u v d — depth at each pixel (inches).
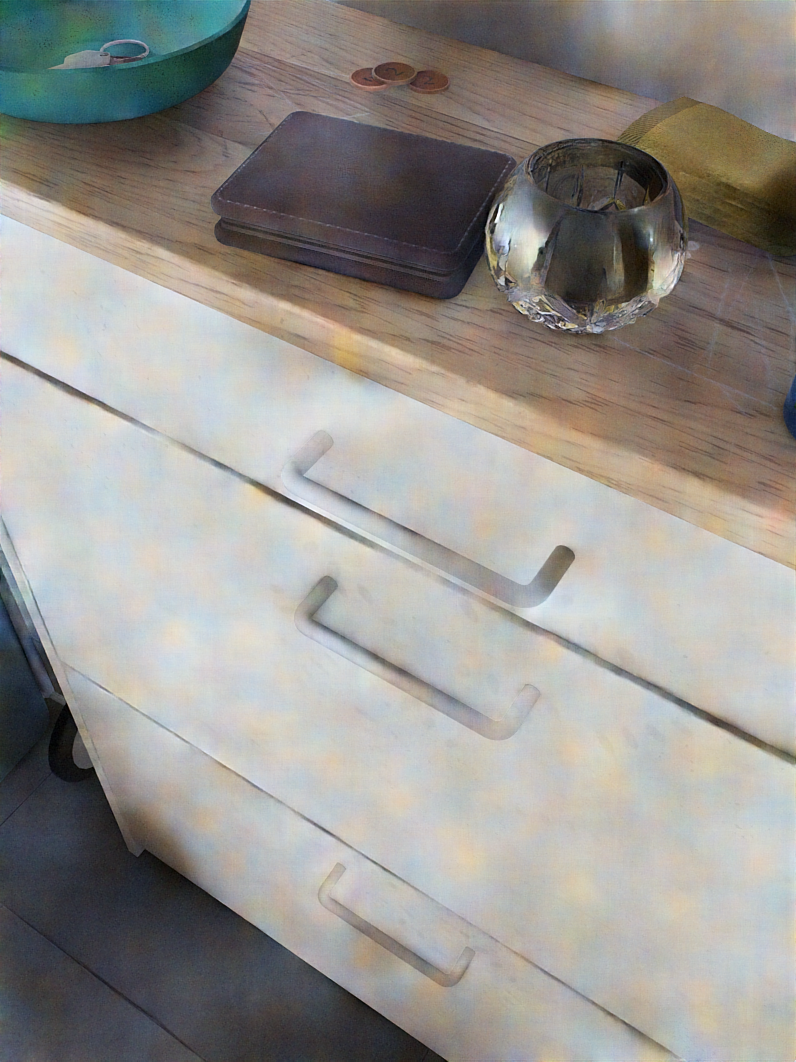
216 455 21.58
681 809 20.40
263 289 16.70
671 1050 28.57
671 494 14.46
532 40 22.93
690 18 20.75
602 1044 31.26
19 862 49.83
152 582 27.71
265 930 45.38
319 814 32.08
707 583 15.88
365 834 30.98
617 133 20.47
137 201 18.34
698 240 18.00
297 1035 45.02
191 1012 45.53
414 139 18.39
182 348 19.73
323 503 17.82
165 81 18.66
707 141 18.20
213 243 17.53
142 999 45.83
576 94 21.53
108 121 19.10
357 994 43.65
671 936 24.15
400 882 31.97
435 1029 40.44
